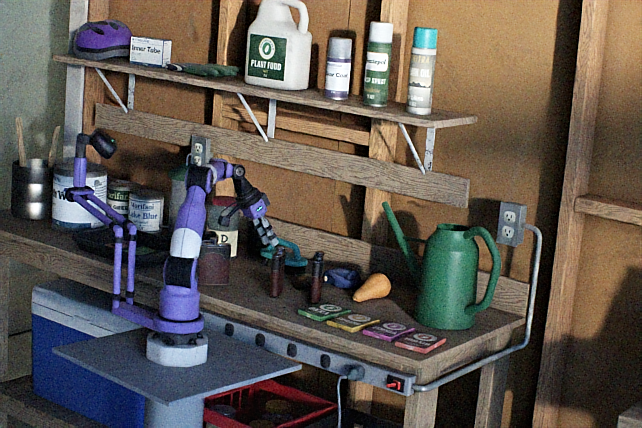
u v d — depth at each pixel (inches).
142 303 138.07
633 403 128.37
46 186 153.57
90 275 142.67
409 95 128.99
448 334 122.27
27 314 214.60
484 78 134.56
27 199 153.21
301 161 145.43
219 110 153.15
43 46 206.28
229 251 131.78
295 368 116.69
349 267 142.98
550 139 130.70
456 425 142.09
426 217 141.22
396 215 143.63
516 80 132.26
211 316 130.38
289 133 151.52
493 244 120.17
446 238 122.87
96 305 148.23
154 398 106.23
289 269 139.33
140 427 145.50
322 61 147.26
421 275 124.86
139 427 145.50
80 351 115.40
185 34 159.74
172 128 157.09
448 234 122.98
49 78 208.80
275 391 146.30
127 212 154.20
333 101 133.04
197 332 116.66
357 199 146.65
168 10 161.03
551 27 128.98
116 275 117.62
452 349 118.20
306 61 139.62
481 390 130.24
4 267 156.37
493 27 133.11
